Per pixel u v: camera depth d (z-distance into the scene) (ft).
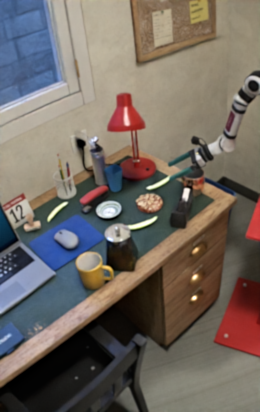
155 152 6.518
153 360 5.554
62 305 3.628
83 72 4.741
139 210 4.654
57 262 4.083
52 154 5.004
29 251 4.204
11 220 4.576
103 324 6.181
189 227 4.325
